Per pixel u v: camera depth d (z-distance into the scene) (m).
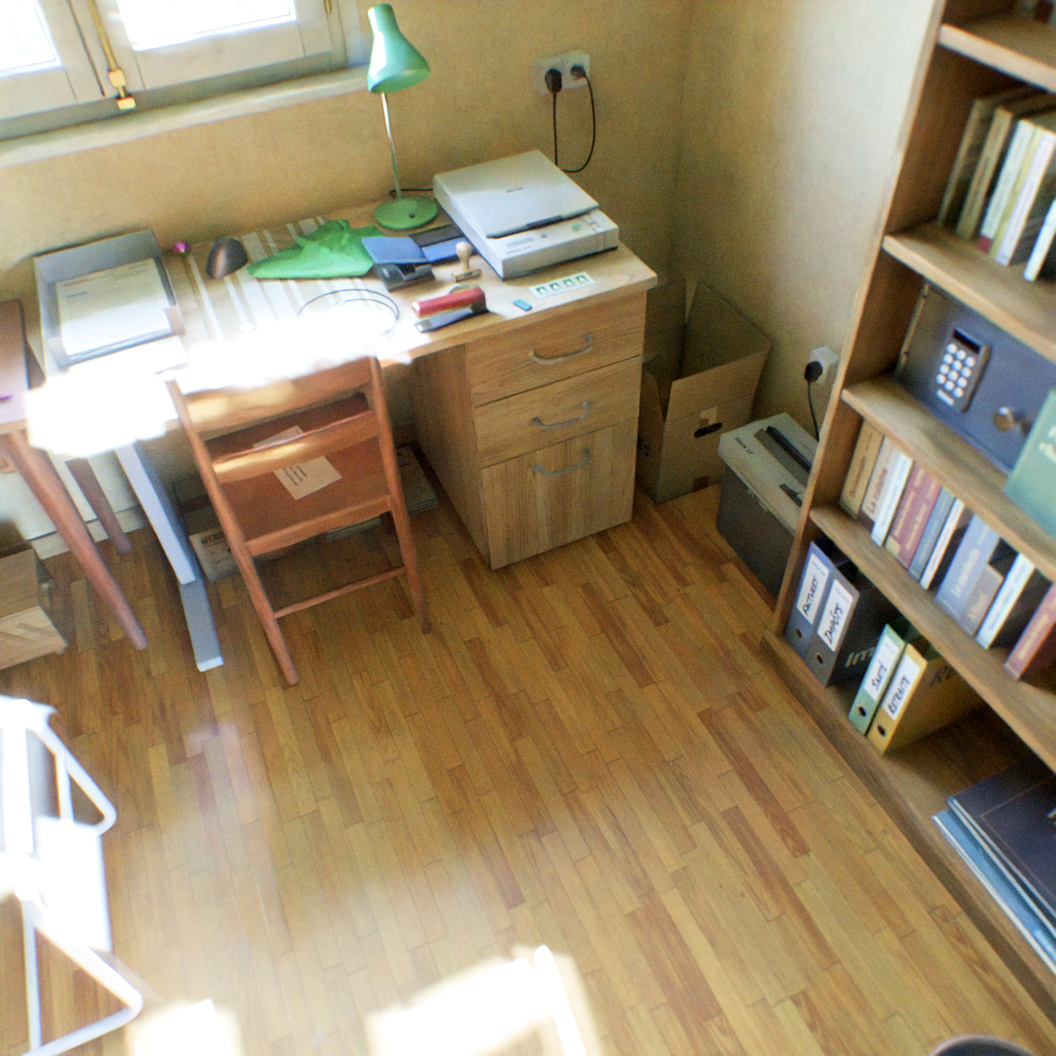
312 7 1.820
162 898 1.783
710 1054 1.545
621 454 2.192
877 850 1.773
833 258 1.987
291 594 2.310
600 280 1.839
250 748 2.006
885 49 1.667
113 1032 1.619
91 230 1.946
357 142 2.053
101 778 1.974
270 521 1.840
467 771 1.939
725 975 1.630
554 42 2.085
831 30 1.775
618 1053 1.554
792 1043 1.550
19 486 2.280
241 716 2.065
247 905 1.764
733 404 2.301
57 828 1.898
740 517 2.230
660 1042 1.562
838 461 1.672
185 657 2.189
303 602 1.990
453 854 1.813
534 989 1.631
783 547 2.085
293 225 2.069
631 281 1.830
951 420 1.437
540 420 2.005
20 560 2.170
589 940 1.685
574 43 2.106
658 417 2.258
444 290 1.845
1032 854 1.604
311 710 2.066
